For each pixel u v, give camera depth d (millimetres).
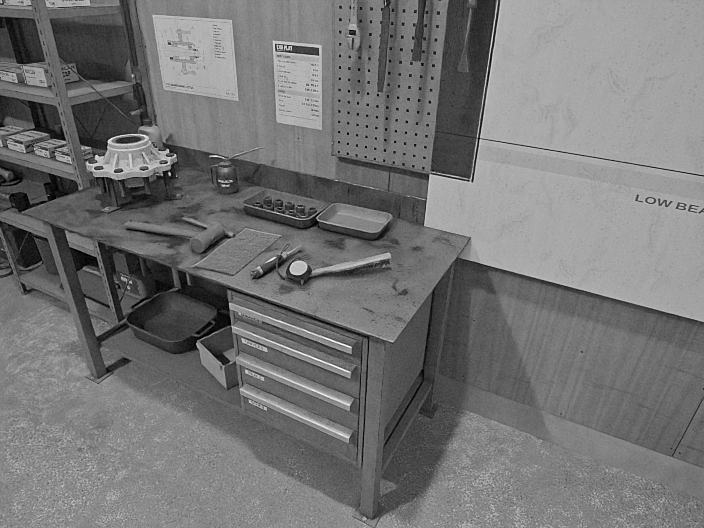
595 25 1332
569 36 1373
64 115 1984
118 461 1943
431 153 1720
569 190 1556
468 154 1660
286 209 1928
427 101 1646
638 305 1649
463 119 1616
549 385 1954
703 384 1660
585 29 1347
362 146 1836
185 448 2006
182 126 2278
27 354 2465
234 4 1872
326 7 1708
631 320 1683
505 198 1666
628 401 1821
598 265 1615
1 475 1870
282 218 1829
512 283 1836
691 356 1638
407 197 1850
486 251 1785
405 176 1852
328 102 1868
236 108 2085
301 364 1563
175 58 2079
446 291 1870
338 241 1737
